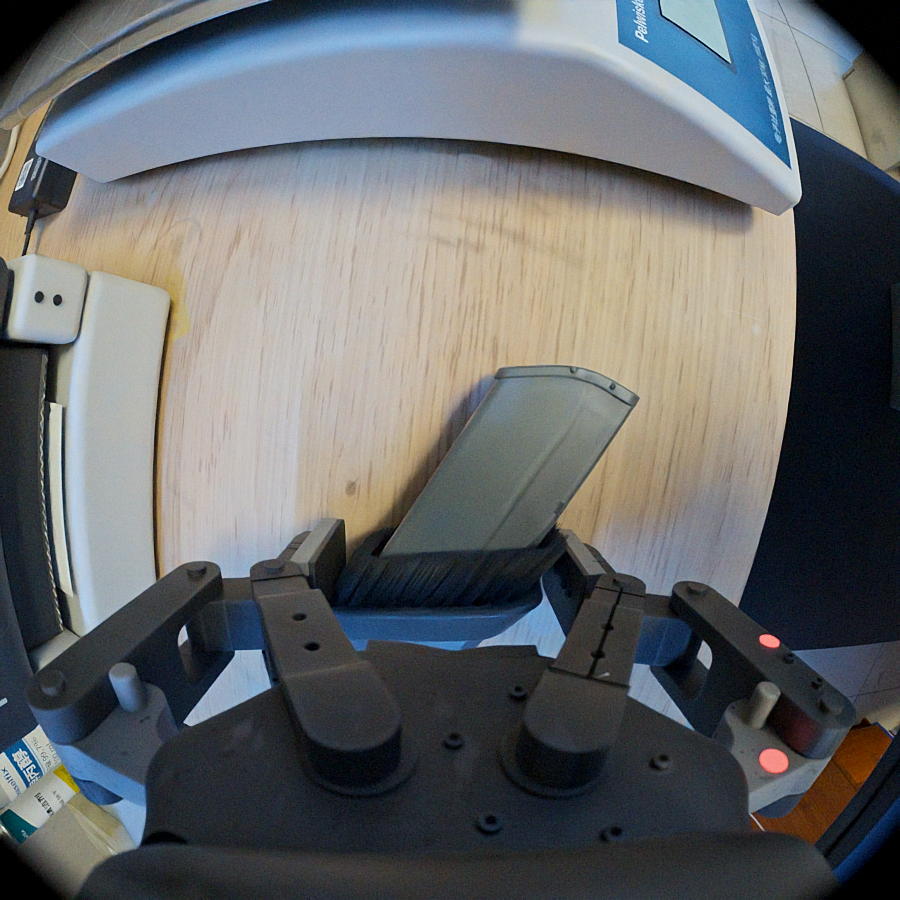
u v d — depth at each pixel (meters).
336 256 0.146
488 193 0.136
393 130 0.118
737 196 0.107
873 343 0.579
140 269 0.158
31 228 0.152
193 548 0.169
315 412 0.154
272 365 0.154
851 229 0.552
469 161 0.135
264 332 0.153
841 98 0.632
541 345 0.141
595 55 0.068
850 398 0.606
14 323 0.079
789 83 0.674
